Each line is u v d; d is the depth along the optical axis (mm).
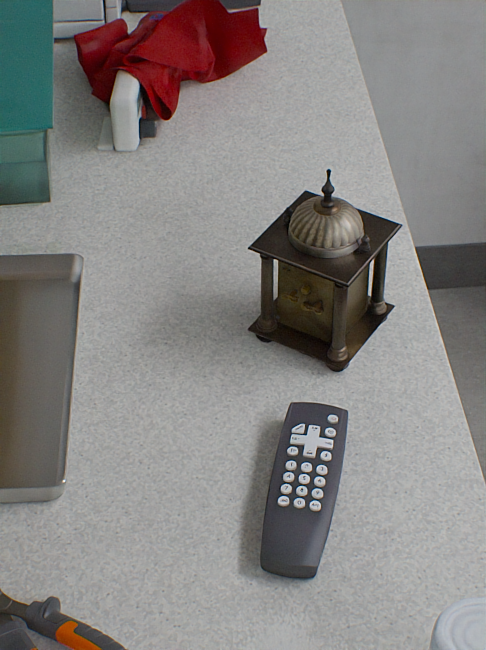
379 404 1161
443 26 2278
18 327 1236
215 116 1506
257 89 1548
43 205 1381
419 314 1250
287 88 1549
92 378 1188
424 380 1183
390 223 1173
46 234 1345
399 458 1114
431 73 2338
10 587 1016
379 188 1400
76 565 1032
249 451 1120
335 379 1185
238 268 1302
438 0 2244
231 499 1081
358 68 1582
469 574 1023
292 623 989
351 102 1526
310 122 1495
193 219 1362
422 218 2553
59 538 1052
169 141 1468
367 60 2309
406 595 1009
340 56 1603
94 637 951
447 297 2652
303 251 1141
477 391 2452
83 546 1046
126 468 1107
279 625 988
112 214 1369
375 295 1216
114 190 1400
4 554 1040
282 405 1161
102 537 1052
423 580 1019
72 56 1606
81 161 1441
